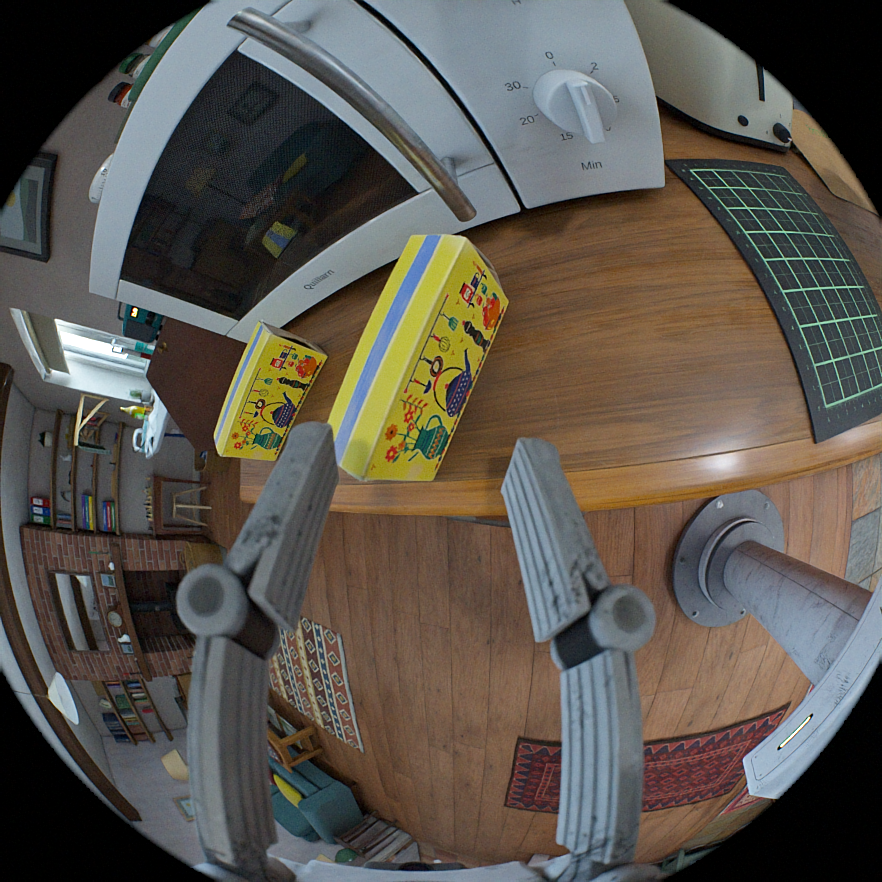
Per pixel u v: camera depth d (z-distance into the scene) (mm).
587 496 145
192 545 2173
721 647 541
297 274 222
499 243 191
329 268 222
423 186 147
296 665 1622
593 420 148
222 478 2455
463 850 626
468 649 1059
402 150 90
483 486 176
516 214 186
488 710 952
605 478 142
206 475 2771
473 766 896
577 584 56
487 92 75
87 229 209
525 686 906
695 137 92
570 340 159
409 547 1267
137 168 53
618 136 85
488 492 174
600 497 142
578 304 158
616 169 112
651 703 623
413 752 1074
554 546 66
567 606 54
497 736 896
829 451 60
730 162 77
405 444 153
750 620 500
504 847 532
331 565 1504
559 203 168
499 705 935
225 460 2325
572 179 130
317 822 683
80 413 1053
